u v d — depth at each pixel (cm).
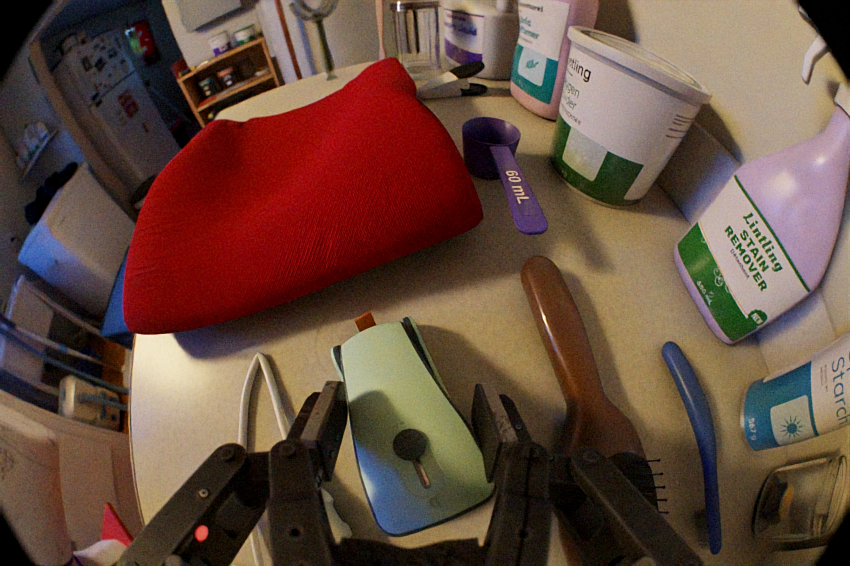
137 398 15.1
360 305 18.3
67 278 78.6
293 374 16.3
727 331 13.8
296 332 17.6
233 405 15.3
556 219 21.1
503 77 34.9
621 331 16.4
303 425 8.7
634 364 15.3
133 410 14.6
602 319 17.0
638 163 16.6
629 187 19.0
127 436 75.9
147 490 11.5
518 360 16.1
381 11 32.4
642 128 14.0
